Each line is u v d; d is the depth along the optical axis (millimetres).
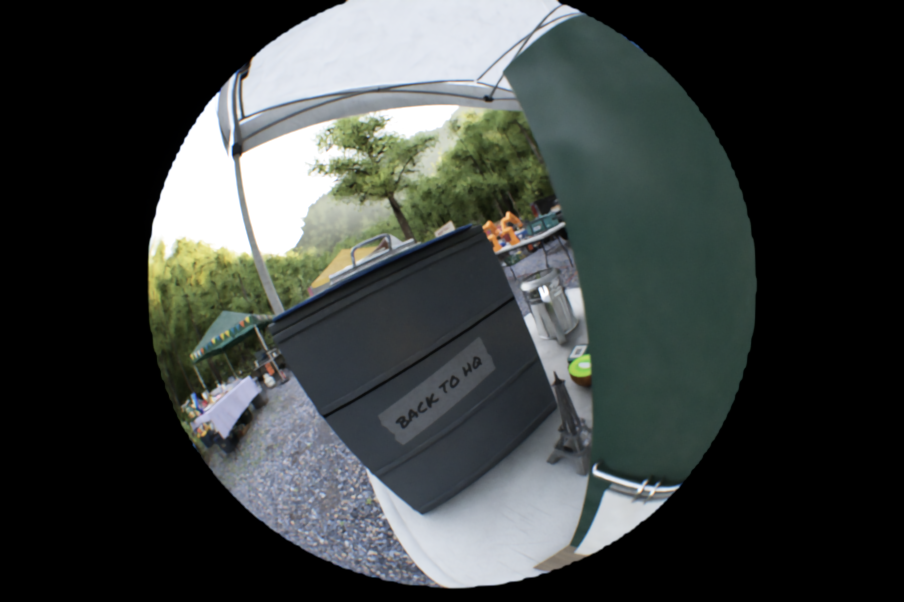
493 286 277
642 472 53
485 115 22982
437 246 251
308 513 796
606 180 61
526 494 190
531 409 288
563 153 72
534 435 279
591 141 61
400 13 569
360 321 209
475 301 264
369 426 199
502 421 266
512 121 16104
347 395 193
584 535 74
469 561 111
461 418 240
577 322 516
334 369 193
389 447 204
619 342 69
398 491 199
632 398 65
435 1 533
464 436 242
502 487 215
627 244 61
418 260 240
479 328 263
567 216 80
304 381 179
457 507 205
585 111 58
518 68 72
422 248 244
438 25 748
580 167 68
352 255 201
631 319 64
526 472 223
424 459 218
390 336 220
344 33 555
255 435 2259
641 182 51
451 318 249
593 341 80
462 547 137
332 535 609
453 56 1026
